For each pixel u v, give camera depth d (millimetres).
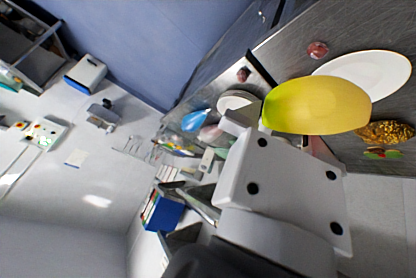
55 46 2074
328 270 55
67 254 1721
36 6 1794
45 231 1935
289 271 52
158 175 2773
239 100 495
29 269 1379
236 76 450
